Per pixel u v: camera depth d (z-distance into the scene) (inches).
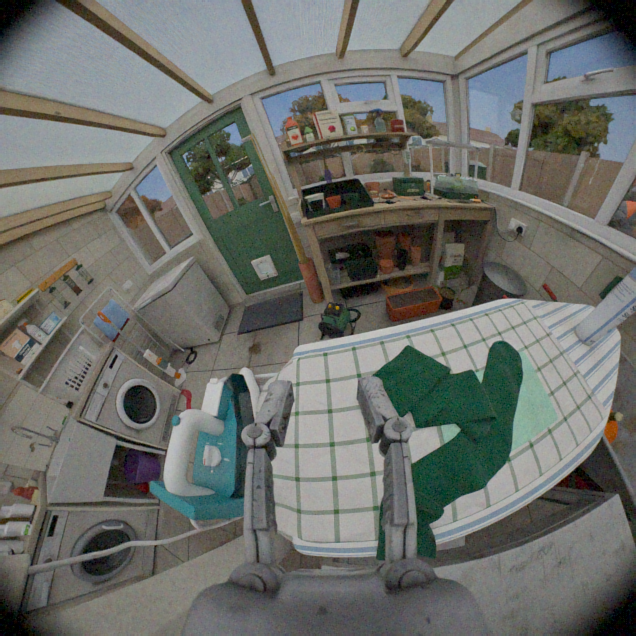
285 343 58.74
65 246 19.27
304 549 3.75
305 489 6.12
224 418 8.03
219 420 7.77
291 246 67.84
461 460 4.56
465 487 3.60
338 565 3.62
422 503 3.63
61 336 19.45
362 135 28.33
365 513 4.71
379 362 10.26
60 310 19.58
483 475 3.51
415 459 5.91
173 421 5.37
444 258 52.20
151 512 18.60
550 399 3.66
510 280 25.94
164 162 31.03
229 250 66.92
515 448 3.52
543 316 6.70
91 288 32.46
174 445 4.68
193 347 71.57
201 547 15.11
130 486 21.24
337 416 8.78
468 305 46.72
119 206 36.61
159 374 63.26
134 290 55.28
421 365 8.60
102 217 32.73
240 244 65.49
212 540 17.24
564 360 4.04
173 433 5.08
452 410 6.41
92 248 31.07
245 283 80.29
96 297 34.89
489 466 3.74
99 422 19.21
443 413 6.59
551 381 4.13
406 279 62.70
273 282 80.94
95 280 34.17
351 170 43.82
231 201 51.15
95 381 22.64
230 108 24.09
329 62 14.46
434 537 2.48
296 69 16.24
